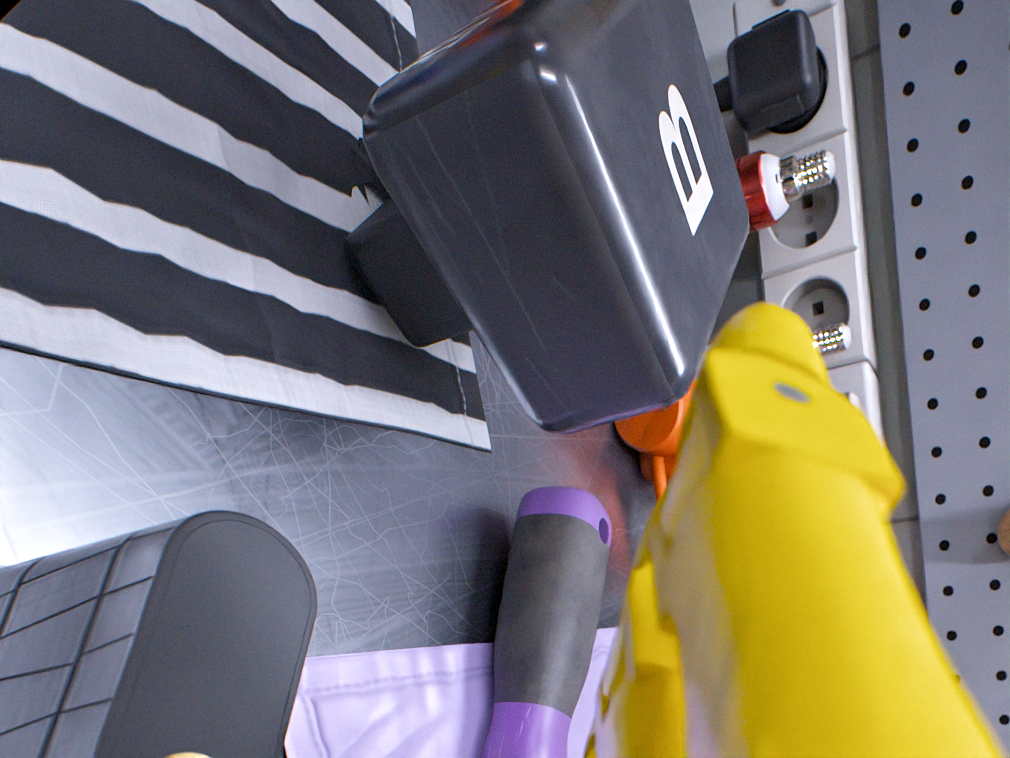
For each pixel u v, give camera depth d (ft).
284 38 0.586
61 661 0.300
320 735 0.577
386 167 0.463
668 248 0.533
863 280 1.235
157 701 0.289
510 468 0.828
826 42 1.161
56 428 0.434
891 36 1.169
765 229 1.248
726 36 1.339
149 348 0.480
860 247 1.226
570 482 0.942
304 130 0.591
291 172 0.586
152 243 0.487
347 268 0.630
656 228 0.515
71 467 0.439
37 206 0.430
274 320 0.560
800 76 1.115
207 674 0.307
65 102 0.446
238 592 0.322
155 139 0.494
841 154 1.183
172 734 0.293
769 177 1.121
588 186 0.456
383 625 0.647
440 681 0.704
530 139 0.435
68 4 0.443
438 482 0.721
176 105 0.505
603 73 0.456
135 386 0.474
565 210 0.463
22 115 0.425
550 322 0.526
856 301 1.218
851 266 1.211
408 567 0.678
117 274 0.466
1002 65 1.124
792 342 0.183
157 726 0.288
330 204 0.618
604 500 1.020
